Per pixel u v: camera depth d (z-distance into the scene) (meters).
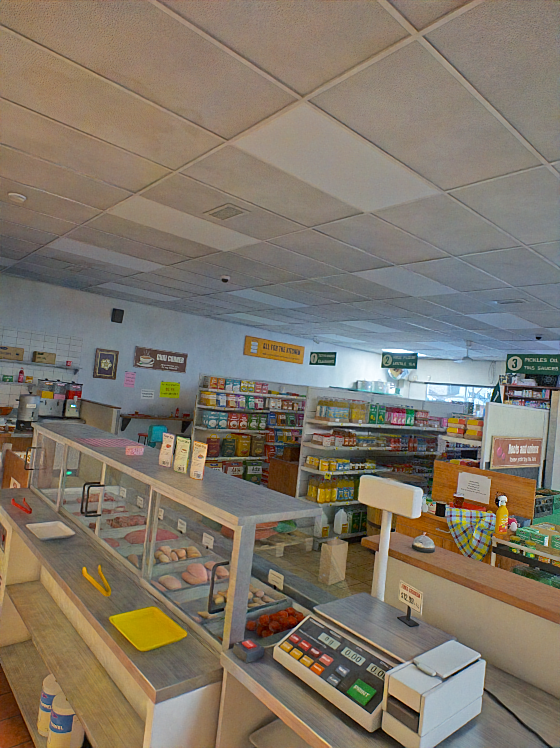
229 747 1.473
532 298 5.454
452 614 1.669
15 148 3.066
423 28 1.730
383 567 1.656
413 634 1.413
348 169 2.846
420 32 1.744
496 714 1.294
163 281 6.747
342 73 2.025
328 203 3.396
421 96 2.115
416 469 6.651
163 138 2.729
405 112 2.242
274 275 5.690
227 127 2.542
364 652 1.337
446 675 1.170
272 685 1.316
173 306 8.932
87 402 7.746
